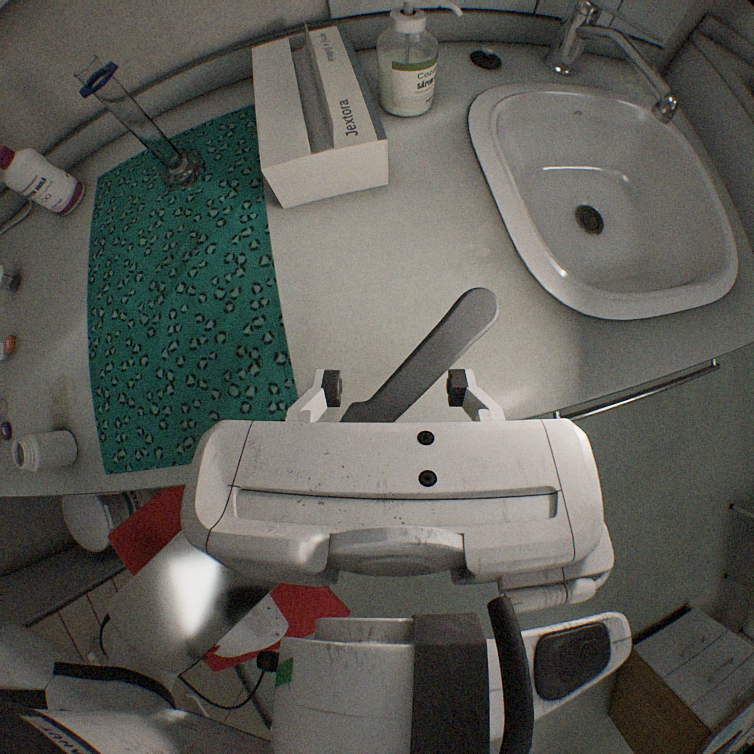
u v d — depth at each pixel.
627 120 0.344
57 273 0.365
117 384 0.343
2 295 0.378
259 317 0.334
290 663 0.083
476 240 0.325
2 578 0.499
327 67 0.271
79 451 0.344
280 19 0.280
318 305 0.332
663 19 0.197
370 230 0.333
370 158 0.285
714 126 0.287
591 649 0.073
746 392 0.959
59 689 0.125
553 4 0.248
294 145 0.266
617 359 0.307
